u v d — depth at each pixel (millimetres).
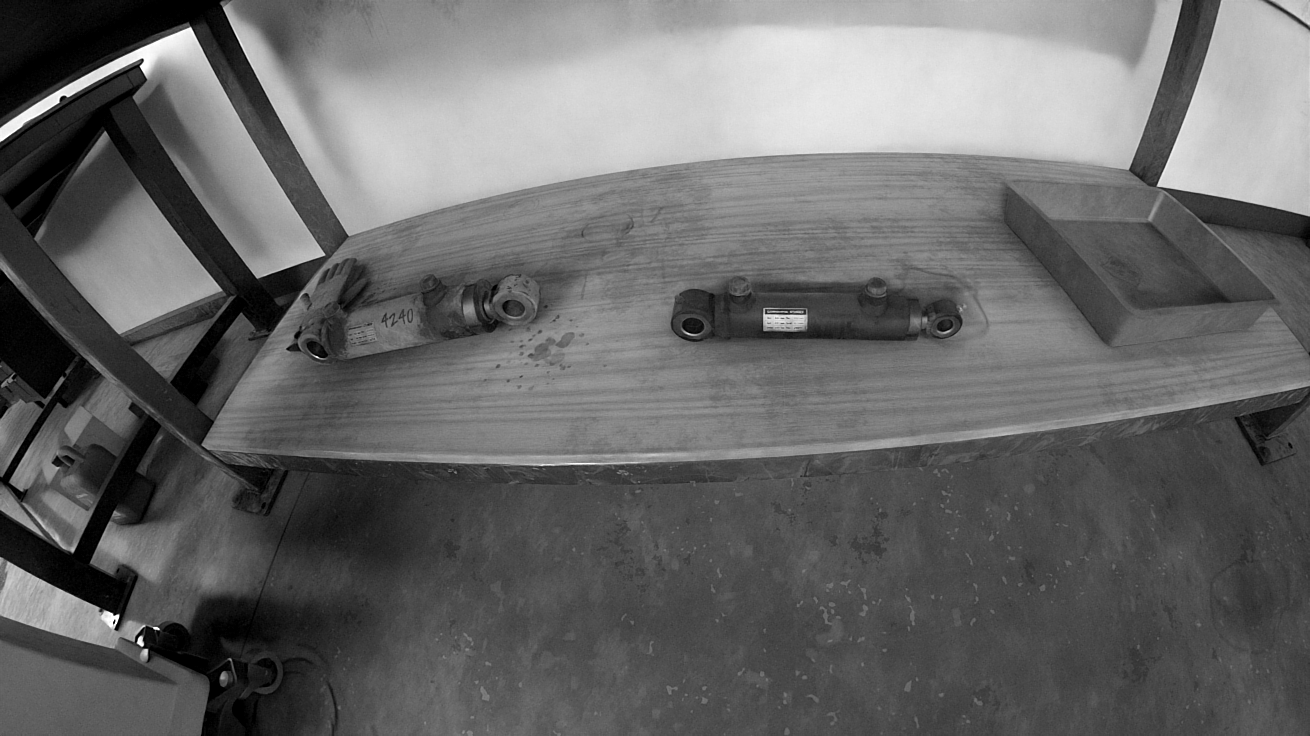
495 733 411
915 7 602
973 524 472
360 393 559
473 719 424
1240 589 271
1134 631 316
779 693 404
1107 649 318
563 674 454
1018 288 472
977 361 417
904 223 593
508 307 564
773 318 454
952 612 413
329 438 513
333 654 487
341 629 512
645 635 473
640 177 813
